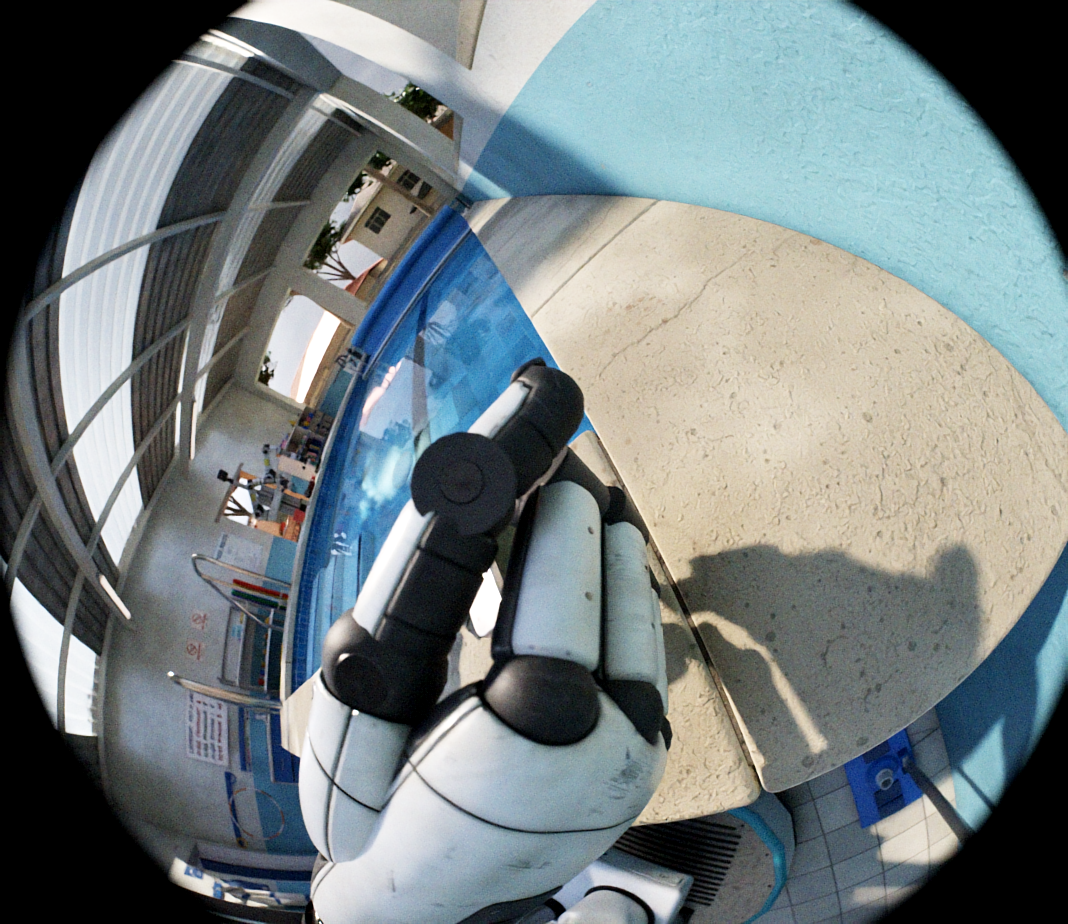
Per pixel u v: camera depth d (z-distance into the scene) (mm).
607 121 243
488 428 74
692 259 255
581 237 443
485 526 66
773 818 336
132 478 1696
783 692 108
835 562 116
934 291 89
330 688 51
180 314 1704
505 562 195
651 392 238
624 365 269
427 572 61
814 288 160
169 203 627
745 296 202
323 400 5729
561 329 364
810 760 81
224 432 4038
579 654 58
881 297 121
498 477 69
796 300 169
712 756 115
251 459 4327
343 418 2960
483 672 249
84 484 758
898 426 107
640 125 214
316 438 5465
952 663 50
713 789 104
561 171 517
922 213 58
